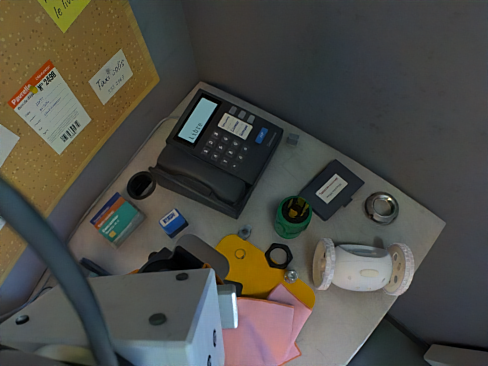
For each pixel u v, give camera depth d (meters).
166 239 0.520
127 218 0.516
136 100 0.475
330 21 0.279
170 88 0.534
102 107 0.429
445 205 0.393
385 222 0.421
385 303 0.413
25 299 0.615
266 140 0.462
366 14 0.244
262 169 0.465
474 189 0.326
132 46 0.385
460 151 0.299
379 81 0.306
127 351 0.079
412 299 0.752
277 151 0.490
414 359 0.995
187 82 0.558
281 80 0.427
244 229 0.480
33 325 0.099
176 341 0.075
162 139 0.553
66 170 0.463
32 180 0.419
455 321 0.652
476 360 0.617
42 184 0.440
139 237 0.534
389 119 0.345
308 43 0.329
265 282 0.462
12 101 0.308
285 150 0.487
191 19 0.421
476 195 0.331
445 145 0.310
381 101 0.330
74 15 0.288
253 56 0.417
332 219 0.451
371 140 0.405
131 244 0.537
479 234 0.379
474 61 0.205
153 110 0.544
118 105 0.452
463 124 0.268
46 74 0.318
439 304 0.653
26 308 0.117
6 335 0.094
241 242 0.481
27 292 0.606
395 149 0.383
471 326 0.606
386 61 0.276
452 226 0.416
